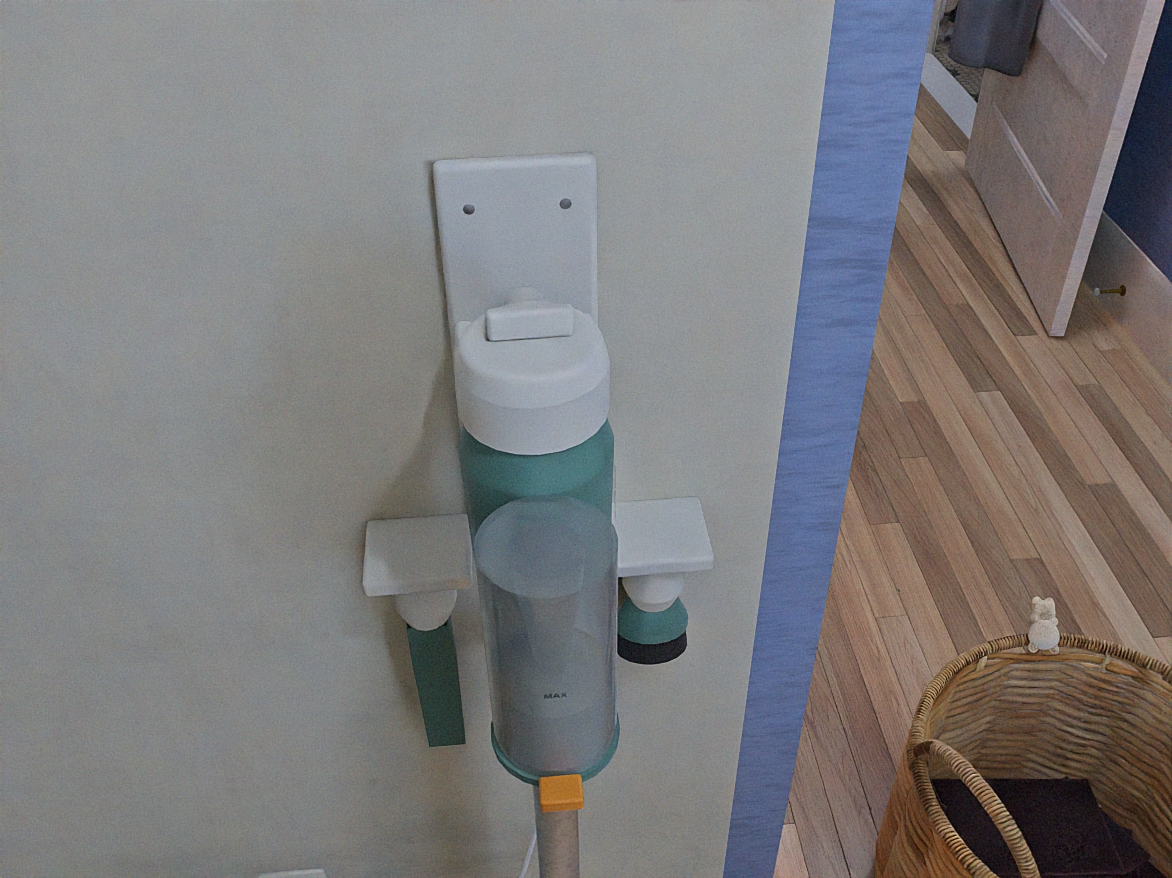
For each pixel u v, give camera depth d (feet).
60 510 2.705
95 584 2.875
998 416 7.704
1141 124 8.143
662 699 3.414
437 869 3.918
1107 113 7.354
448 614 2.839
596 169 2.245
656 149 2.255
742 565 3.065
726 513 2.931
